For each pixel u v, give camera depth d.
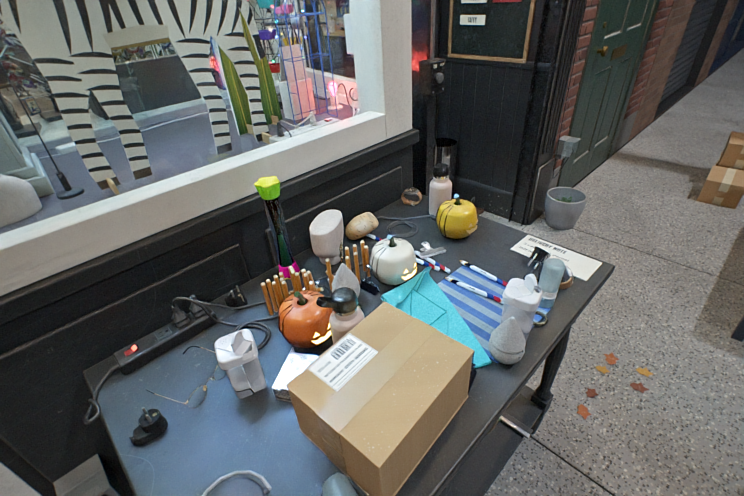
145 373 0.820
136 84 1.533
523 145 2.420
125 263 0.826
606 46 2.365
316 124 1.243
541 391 1.321
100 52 0.892
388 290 0.989
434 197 1.226
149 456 0.672
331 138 1.116
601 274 0.989
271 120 1.390
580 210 2.474
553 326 0.856
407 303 0.937
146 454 0.675
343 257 1.120
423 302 0.937
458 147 2.797
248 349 0.722
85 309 0.824
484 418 0.690
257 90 1.172
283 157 1.026
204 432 0.702
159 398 0.767
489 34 2.270
